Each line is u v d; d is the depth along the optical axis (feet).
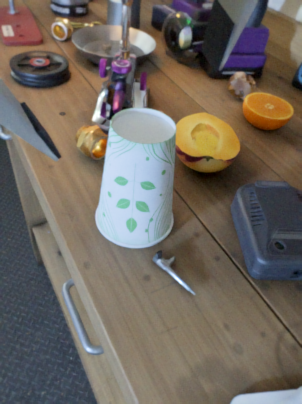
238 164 1.428
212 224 1.170
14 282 4.183
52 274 3.444
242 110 1.756
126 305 0.922
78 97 1.659
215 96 1.830
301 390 0.656
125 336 0.862
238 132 1.603
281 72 2.164
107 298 0.930
